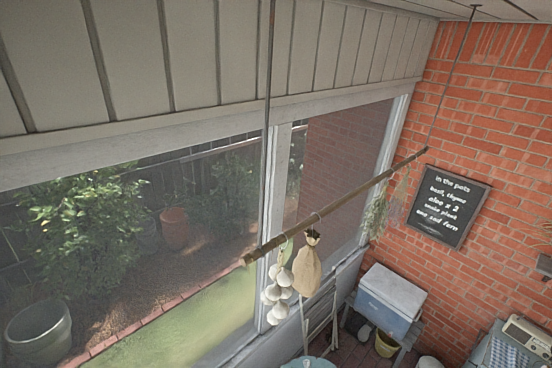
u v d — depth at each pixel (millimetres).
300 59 983
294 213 1511
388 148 2072
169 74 693
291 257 1698
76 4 515
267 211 1287
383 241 2473
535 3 855
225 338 1529
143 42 616
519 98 1535
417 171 2067
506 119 1601
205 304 1274
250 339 1724
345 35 1106
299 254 833
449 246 2033
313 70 1070
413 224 2196
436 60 1761
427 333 2430
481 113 1676
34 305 742
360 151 1787
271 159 1158
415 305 2118
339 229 2072
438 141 1897
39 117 542
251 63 842
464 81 1689
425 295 2208
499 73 1563
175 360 1284
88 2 532
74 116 581
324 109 1251
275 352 2054
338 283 2473
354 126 1596
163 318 1114
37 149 580
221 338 1498
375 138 1873
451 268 2100
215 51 755
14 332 2133
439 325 2320
